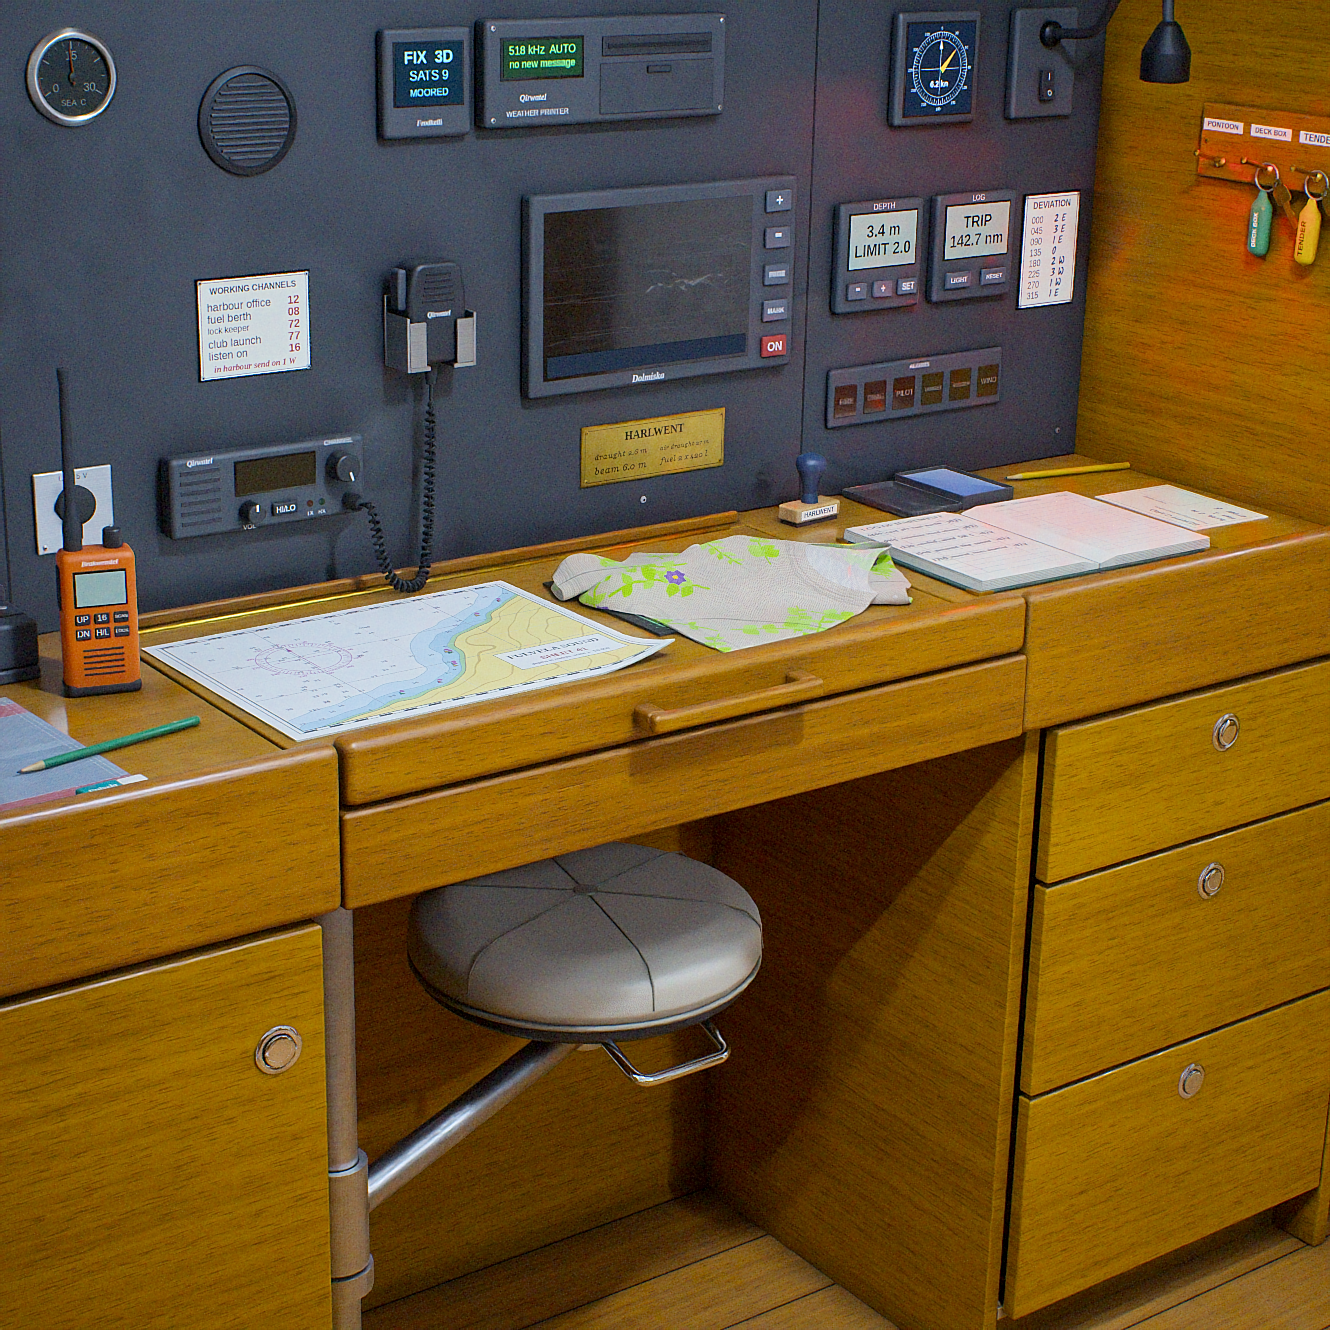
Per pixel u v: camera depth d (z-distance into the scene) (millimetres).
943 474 2653
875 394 2599
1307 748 2475
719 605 2202
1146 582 2264
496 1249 2667
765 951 2645
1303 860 2523
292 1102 1854
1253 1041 2557
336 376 2224
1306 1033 2610
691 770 1999
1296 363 2535
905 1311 2555
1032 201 2666
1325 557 2409
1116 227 2703
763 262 2452
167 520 2150
